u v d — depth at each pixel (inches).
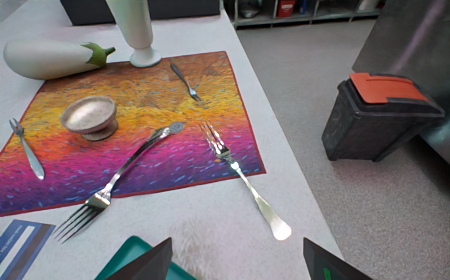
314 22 105.99
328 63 81.05
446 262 37.85
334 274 3.17
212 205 9.93
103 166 11.28
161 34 21.60
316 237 9.02
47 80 16.34
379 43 53.79
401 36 47.99
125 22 14.61
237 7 90.64
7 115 13.86
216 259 8.48
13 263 8.35
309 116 62.13
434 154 53.27
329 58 83.45
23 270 8.20
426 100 37.25
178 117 13.68
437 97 42.55
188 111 13.98
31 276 8.11
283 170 11.17
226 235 9.07
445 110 41.50
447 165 51.15
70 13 21.86
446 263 37.75
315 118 61.59
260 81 73.42
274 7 93.60
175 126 13.05
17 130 12.80
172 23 23.37
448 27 39.14
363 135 44.09
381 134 43.61
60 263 8.39
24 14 25.00
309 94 68.79
